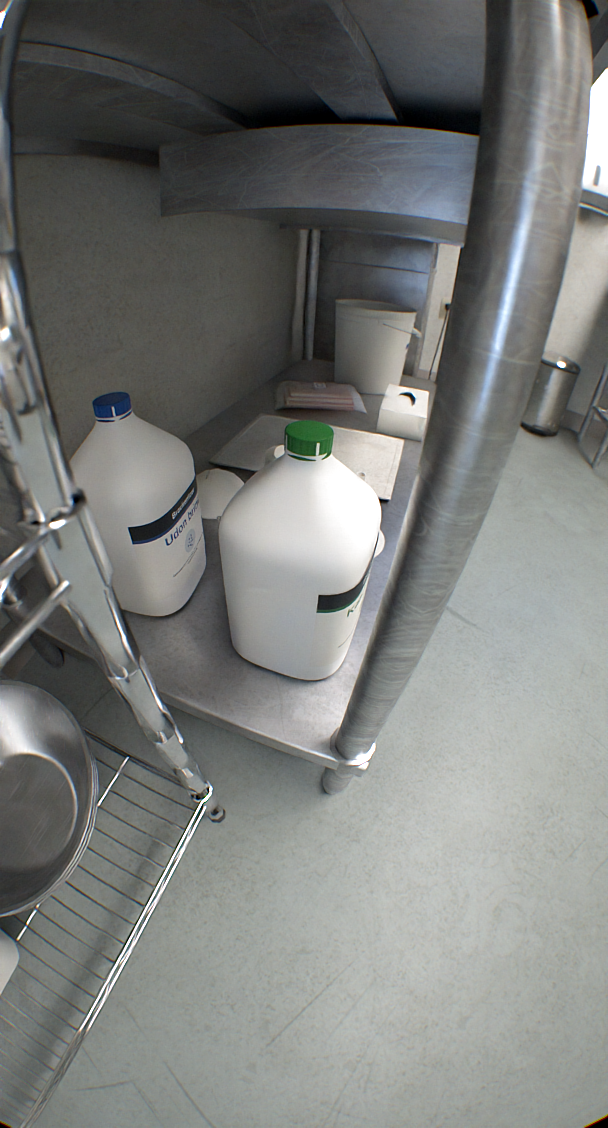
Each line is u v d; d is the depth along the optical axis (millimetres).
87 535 141
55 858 306
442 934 382
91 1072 186
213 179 443
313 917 409
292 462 349
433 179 366
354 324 1107
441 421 158
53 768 388
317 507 345
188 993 314
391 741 617
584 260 1259
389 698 299
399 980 336
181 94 258
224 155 412
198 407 1064
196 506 528
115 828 479
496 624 811
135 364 766
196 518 535
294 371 1411
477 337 126
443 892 429
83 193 451
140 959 341
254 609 413
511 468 1365
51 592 138
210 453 897
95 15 84
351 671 495
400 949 371
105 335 654
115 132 371
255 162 412
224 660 498
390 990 326
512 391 134
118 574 486
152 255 672
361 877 452
